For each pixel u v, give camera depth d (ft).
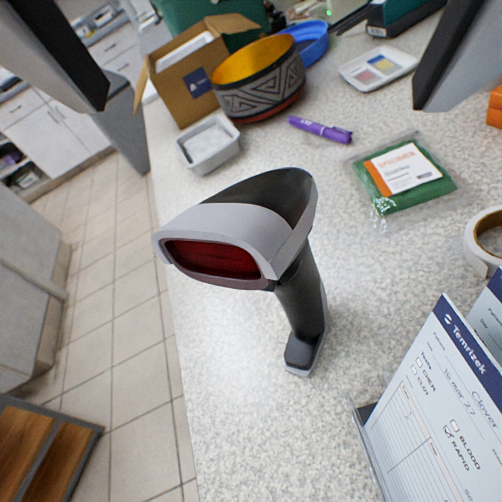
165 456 3.773
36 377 5.566
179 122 2.164
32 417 3.872
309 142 1.477
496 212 0.825
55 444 4.265
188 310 1.143
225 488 0.747
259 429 0.797
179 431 3.894
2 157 11.019
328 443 0.718
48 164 10.395
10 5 0.165
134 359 4.898
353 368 0.795
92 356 5.314
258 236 0.427
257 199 0.495
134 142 8.215
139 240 6.901
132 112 7.861
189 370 0.988
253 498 0.712
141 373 4.678
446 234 0.913
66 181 11.240
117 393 4.632
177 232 0.469
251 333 0.978
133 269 6.342
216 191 1.543
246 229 0.429
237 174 1.559
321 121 1.545
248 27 1.925
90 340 5.579
